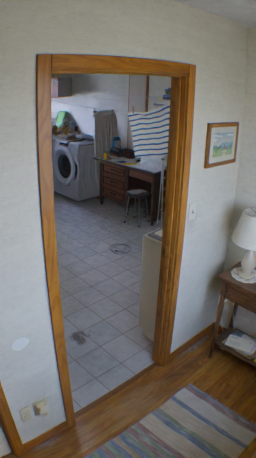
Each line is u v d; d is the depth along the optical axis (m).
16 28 1.059
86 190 5.851
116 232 4.803
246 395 2.314
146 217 5.309
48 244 1.494
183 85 1.774
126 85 5.411
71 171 5.614
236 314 2.783
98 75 5.815
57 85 6.245
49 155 1.349
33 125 1.268
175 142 1.925
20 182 1.317
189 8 1.576
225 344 2.568
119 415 2.178
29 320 1.573
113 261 4.090
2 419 1.628
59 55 1.208
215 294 2.819
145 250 2.634
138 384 2.444
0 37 1.035
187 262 2.342
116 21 1.328
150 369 2.585
